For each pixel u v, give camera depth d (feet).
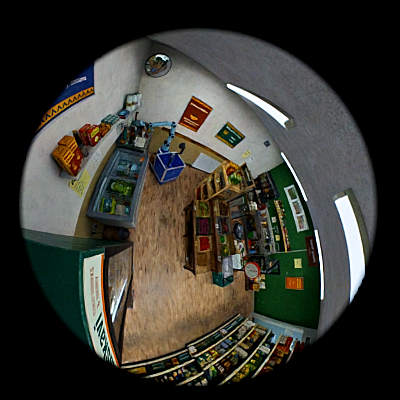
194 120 5.742
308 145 1.086
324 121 0.380
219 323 5.958
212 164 9.989
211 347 3.494
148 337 3.202
